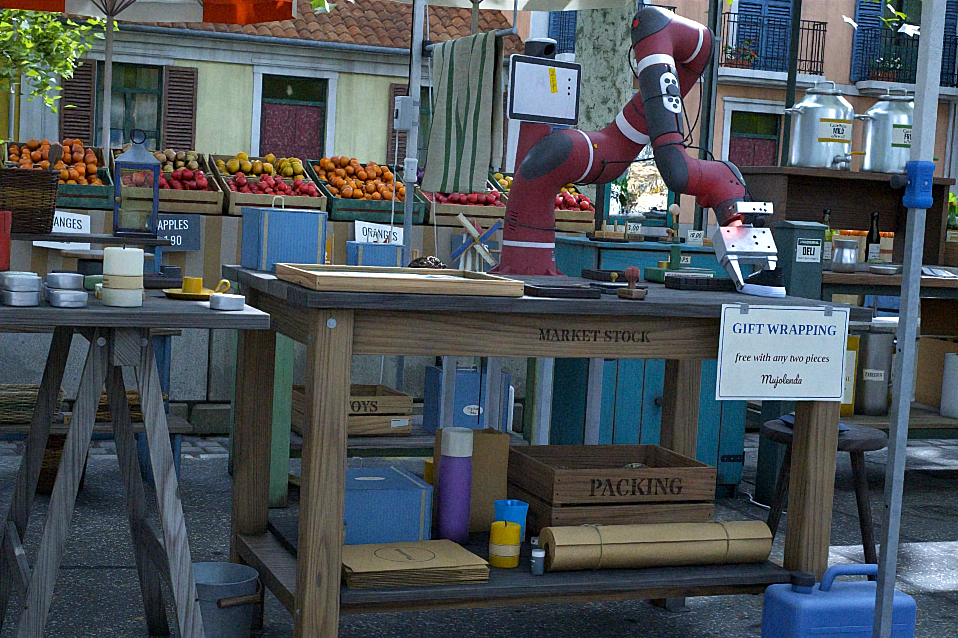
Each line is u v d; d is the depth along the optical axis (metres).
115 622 3.326
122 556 3.895
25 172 4.623
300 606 2.770
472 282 2.780
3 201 4.649
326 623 2.769
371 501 3.142
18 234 4.617
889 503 2.864
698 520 3.363
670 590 3.108
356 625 3.407
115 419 3.170
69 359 5.548
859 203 5.896
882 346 5.460
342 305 2.679
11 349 5.470
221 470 5.100
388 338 2.779
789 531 3.175
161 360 4.623
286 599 2.868
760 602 3.804
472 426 4.883
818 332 3.044
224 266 3.294
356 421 4.722
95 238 4.701
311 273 2.710
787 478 3.787
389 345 2.781
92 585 3.609
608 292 3.059
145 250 4.958
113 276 2.588
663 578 3.030
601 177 3.870
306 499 2.746
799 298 3.293
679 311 2.926
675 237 3.552
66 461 2.611
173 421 4.468
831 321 3.052
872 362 5.464
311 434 2.725
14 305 2.493
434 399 4.879
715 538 3.124
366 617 3.474
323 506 2.743
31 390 4.408
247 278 3.095
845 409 5.360
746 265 5.022
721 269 4.989
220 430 5.776
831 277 5.113
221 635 2.967
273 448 4.536
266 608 3.501
